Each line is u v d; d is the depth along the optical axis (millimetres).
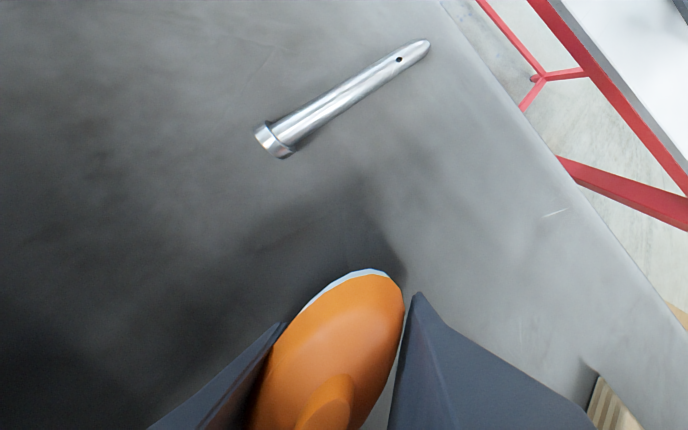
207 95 76
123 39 71
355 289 68
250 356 56
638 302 136
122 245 62
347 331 61
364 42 103
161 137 69
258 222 74
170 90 72
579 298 119
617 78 188
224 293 67
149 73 71
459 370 52
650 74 203
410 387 59
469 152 112
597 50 183
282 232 76
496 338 97
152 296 62
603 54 181
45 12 66
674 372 135
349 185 87
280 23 90
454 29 126
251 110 80
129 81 69
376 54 104
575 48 200
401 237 91
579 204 134
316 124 80
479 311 96
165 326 61
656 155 224
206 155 72
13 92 60
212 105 76
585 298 121
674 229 1250
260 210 75
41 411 52
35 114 61
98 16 70
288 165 81
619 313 128
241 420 55
